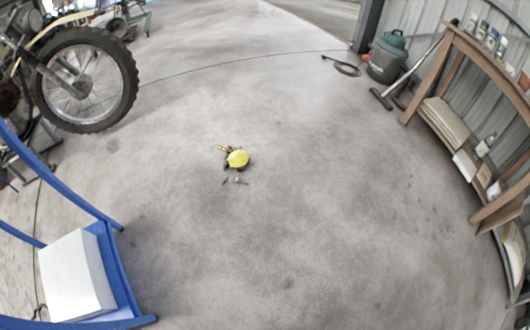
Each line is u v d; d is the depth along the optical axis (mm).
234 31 1980
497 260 527
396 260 682
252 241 757
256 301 625
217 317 585
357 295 617
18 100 575
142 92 1314
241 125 1105
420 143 1074
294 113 1169
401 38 1112
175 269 680
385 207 830
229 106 1196
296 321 577
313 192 880
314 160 978
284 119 1137
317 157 989
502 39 334
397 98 1349
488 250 593
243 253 729
